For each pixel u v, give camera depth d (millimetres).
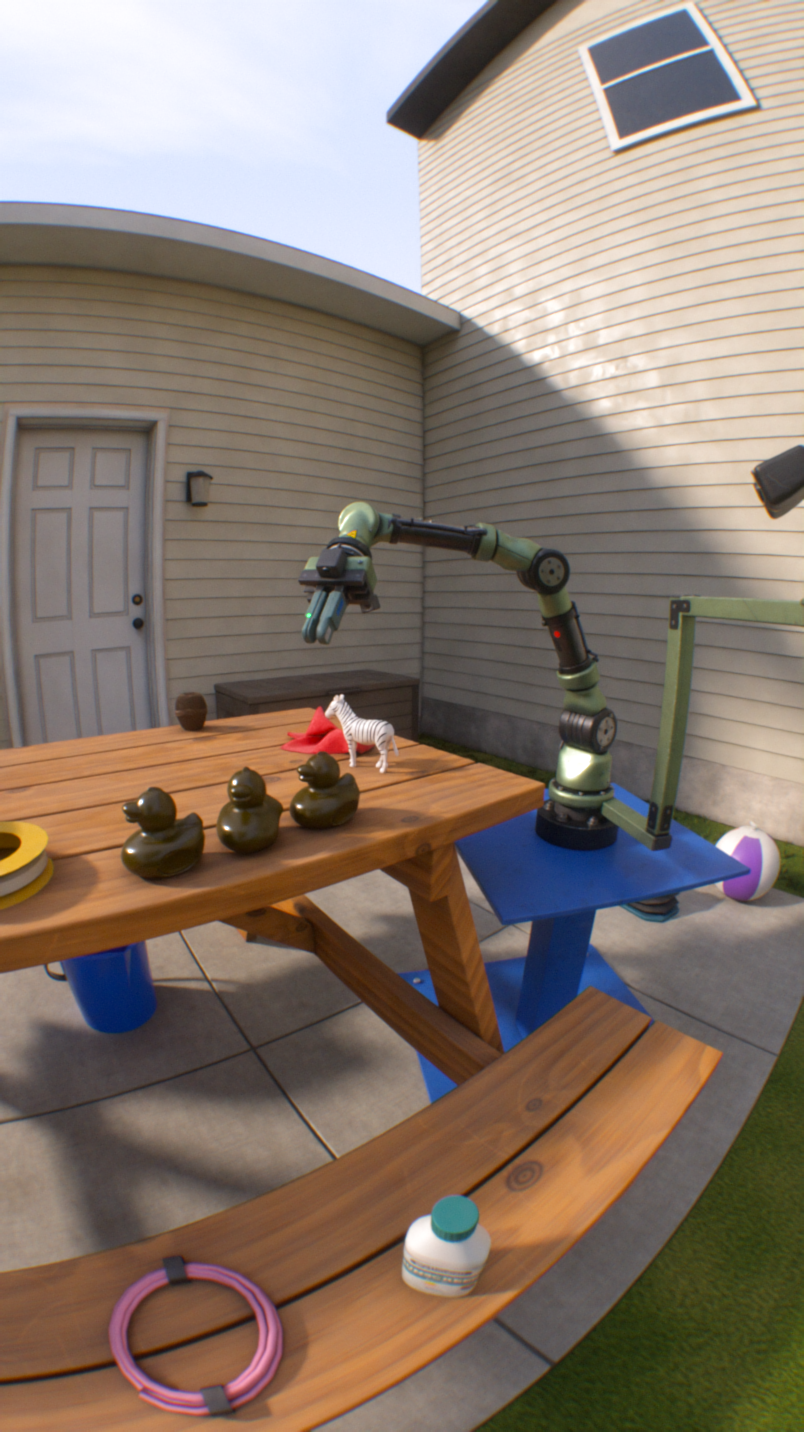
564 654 871
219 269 2306
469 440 3321
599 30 1272
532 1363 339
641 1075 519
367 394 3316
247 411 2838
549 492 2888
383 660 3823
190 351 2525
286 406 2983
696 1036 1012
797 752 1935
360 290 2661
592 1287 460
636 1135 430
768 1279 355
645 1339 334
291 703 2675
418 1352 213
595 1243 546
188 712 1041
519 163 2330
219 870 495
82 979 991
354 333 3141
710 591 2209
